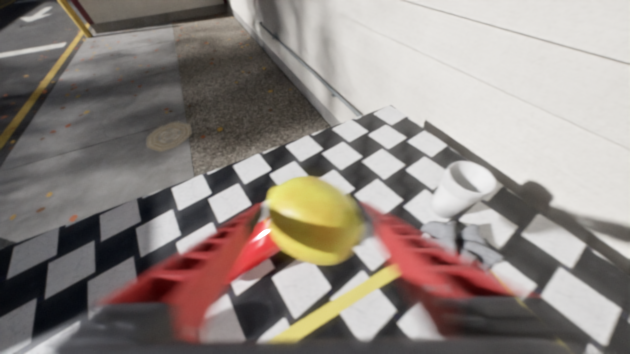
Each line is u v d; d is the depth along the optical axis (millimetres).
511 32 615
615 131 506
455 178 505
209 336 402
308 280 456
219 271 96
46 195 1640
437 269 80
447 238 450
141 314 60
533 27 565
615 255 585
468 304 62
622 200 536
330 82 1724
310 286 449
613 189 544
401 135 741
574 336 54
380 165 657
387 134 748
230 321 416
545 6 535
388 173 635
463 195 434
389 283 446
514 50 621
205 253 96
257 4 2739
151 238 536
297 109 2242
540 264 456
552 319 57
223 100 2425
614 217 564
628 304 406
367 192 595
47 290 468
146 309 63
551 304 410
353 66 1355
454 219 531
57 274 489
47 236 553
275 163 682
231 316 421
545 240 488
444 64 825
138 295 75
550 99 586
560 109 575
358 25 1183
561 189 641
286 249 173
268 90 2524
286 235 166
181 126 2138
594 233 608
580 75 526
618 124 499
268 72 2827
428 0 783
